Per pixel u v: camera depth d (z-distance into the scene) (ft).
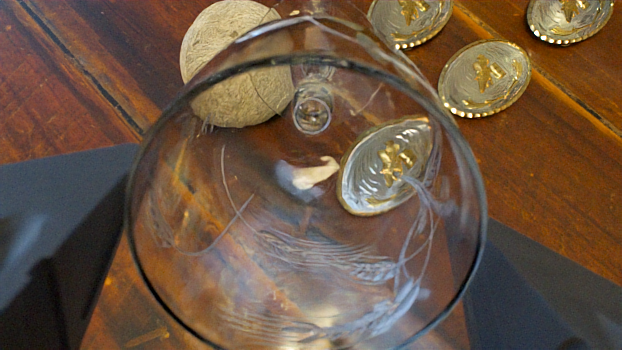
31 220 0.220
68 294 0.228
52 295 0.214
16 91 1.236
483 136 1.231
